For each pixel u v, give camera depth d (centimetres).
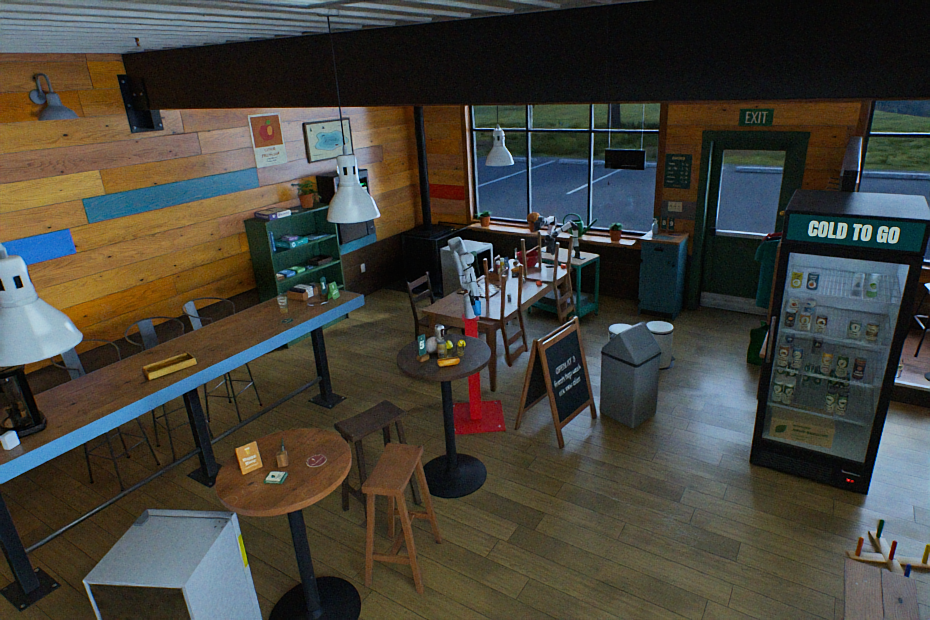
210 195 593.5
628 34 281.8
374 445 484.4
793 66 251.1
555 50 303.1
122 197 521.3
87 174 494.5
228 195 610.9
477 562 363.9
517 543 377.2
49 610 343.7
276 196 662.8
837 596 330.1
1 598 353.3
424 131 792.6
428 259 823.1
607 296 777.8
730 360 596.5
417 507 412.6
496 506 410.2
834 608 323.0
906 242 340.3
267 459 301.3
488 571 357.0
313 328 480.1
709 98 272.5
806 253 370.2
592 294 787.0
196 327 511.9
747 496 409.0
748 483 421.6
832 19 238.8
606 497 414.1
